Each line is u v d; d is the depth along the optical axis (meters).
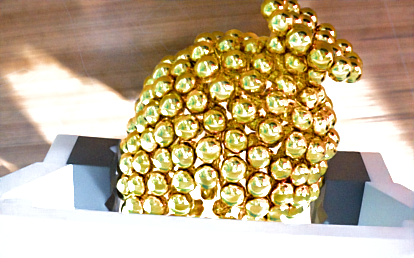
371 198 0.142
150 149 0.134
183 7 0.155
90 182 0.146
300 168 0.132
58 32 0.158
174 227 0.107
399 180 0.176
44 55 0.161
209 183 0.127
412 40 0.157
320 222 0.149
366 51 0.159
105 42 0.159
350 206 0.146
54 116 0.169
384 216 0.139
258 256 0.101
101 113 0.168
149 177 0.135
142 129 0.138
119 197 0.152
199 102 0.128
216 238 0.105
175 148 0.129
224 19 0.156
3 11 0.155
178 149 0.128
